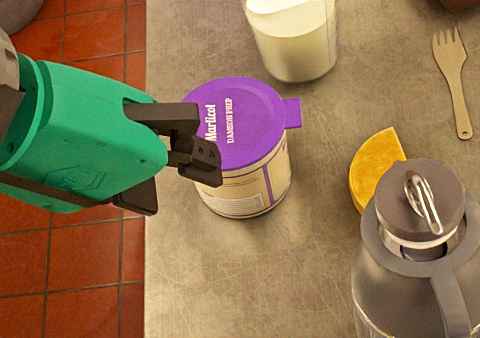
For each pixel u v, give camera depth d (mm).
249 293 1236
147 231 1317
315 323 1195
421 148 1302
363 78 1385
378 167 1265
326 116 1362
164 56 1481
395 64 1387
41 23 2821
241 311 1224
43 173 687
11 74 626
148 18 1531
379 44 1413
